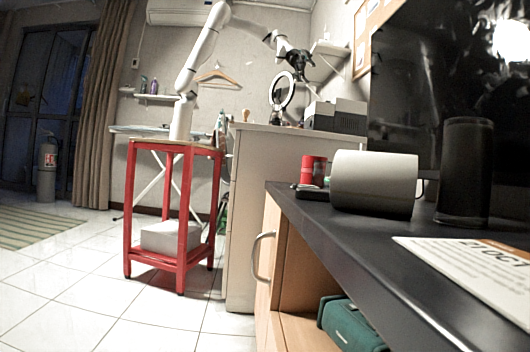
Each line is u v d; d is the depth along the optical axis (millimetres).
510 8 238
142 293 984
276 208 578
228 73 2528
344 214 299
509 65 254
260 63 2555
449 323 68
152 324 784
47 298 745
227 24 1244
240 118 2538
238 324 878
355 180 303
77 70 2447
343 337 361
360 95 1210
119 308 832
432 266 126
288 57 1106
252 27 1190
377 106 658
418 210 390
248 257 961
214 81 2517
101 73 2243
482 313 71
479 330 61
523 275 96
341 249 166
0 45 2120
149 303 918
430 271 118
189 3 2295
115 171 2432
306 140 979
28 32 2339
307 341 399
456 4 346
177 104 1196
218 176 1353
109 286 974
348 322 367
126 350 619
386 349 288
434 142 419
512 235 205
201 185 2507
